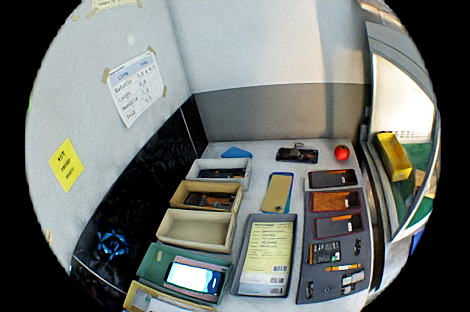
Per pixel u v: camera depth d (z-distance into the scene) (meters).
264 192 0.597
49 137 0.221
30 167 0.149
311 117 0.712
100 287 0.248
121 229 0.392
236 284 0.364
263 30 0.573
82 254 0.247
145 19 0.465
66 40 0.207
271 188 0.597
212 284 0.370
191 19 0.594
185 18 0.594
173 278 0.389
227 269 0.408
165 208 0.577
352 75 0.572
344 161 0.616
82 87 0.302
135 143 0.480
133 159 0.464
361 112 0.638
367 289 0.234
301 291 0.313
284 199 0.551
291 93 0.681
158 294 0.354
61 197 0.241
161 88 0.583
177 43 0.654
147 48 0.501
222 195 0.606
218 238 0.491
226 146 0.839
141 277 0.375
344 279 0.295
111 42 0.361
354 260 0.327
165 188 0.587
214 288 0.360
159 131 0.571
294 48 0.584
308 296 0.295
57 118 0.242
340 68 0.574
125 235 0.400
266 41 0.594
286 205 0.533
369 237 0.359
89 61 0.307
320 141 0.735
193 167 0.696
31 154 0.158
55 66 0.203
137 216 0.456
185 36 0.638
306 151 0.700
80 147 0.309
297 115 0.723
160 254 0.465
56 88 0.226
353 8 0.414
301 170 0.636
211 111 0.802
